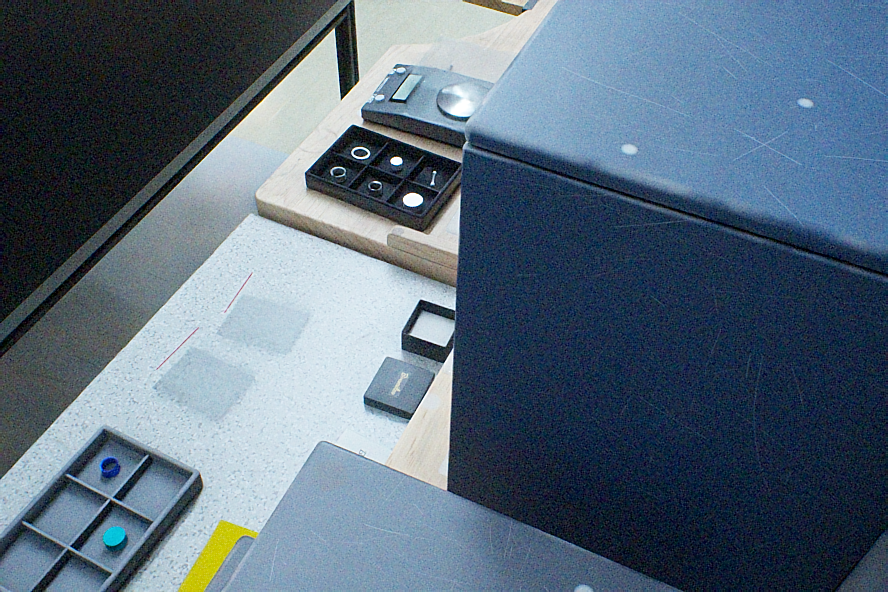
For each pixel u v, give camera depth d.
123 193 1.267
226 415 0.862
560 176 0.239
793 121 0.245
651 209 0.233
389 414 0.869
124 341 1.760
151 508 0.789
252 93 1.506
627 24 0.275
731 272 0.236
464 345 0.310
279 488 0.811
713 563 0.337
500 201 0.254
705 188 0.225
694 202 0.226
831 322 0.234
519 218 0.256
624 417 0.299
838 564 0.304
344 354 0.916
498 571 0.307
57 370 1.708
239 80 1.446
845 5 0.287
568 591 0.303
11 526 0.756
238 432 0.849
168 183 1.392
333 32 2.933
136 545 0.748
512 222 0.258
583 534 0.364
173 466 0.805
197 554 0.767
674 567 0.351
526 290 0.276
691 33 0.273
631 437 0.305
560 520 0.364
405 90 1.143
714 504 0.311
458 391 0.332
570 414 0.311
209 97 1.384
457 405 0.339
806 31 0.276
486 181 0.251
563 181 0.239
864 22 0.280
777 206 0.222
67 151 1.137
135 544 0.766
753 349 0.252
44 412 1.645
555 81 0.254
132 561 0.745
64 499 0.792
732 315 0.247
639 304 0.259
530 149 0.237
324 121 1.142
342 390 0.886
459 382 0.327
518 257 0.267
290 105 2.663
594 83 0.254
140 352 0.909
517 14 1.366
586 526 0.358
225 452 0.834
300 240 1.024
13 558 0.755
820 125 0.244
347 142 1.104
